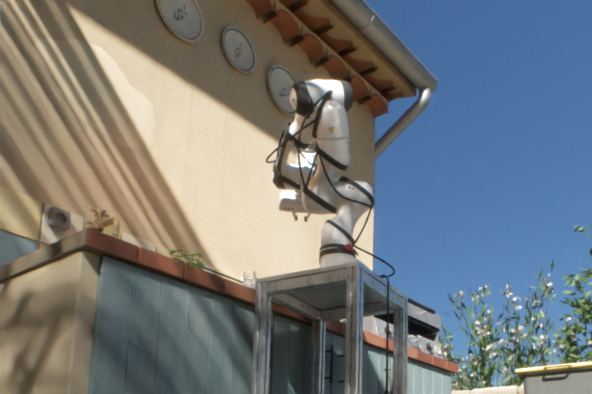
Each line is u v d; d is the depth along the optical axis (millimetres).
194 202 2683
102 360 1615
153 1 2577
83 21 2303
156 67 2569
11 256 2020
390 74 3666
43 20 2174
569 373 3502
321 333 2266
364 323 2842
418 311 3151
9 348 1798
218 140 2828
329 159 2008
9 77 2061
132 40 2478
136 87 2480
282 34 3255
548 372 3575
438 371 3144
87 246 1599
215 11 2869
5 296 1865
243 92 2985
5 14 2069
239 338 2015
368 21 3263
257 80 3073
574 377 3483
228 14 2938
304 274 1897
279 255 3106
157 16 2590
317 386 2231
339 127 1971
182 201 2630
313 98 1976
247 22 3044
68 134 2225
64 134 2212
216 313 1943
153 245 2479
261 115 3078
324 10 3170
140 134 2478
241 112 2964
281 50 3243
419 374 2980
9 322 1822
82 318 1602
